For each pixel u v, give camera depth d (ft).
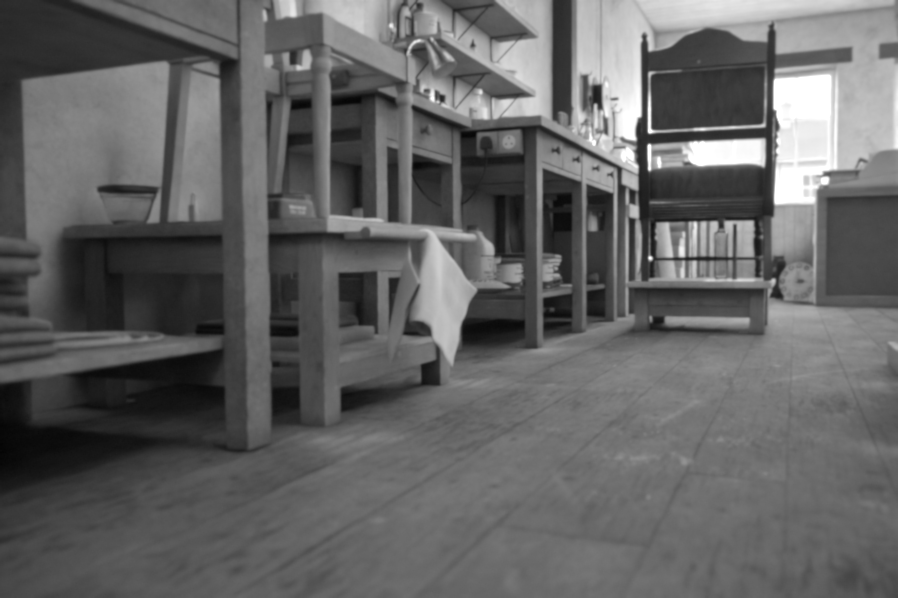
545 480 4.055
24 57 4.707
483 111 12.045
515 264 11.213
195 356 4.897
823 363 8.442
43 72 5.080
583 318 12.170
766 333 11.835
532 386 7.059
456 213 9.770
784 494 3.788
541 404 6.174
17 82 5.570
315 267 5.349
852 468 4.236
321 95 5.654
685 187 12.184
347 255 5.676
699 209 12.087
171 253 5.858
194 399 6.529
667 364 8.457
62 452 4.735
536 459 4.478
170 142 6.189
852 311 16.503
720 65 11.555
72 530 3.347
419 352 6.782
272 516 3.511
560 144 10.931
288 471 4.265
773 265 21.946
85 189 6.363
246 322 4.683
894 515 3.461
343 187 9.987
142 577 2.842
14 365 3.524
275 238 5.501
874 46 28.754
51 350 3.813
